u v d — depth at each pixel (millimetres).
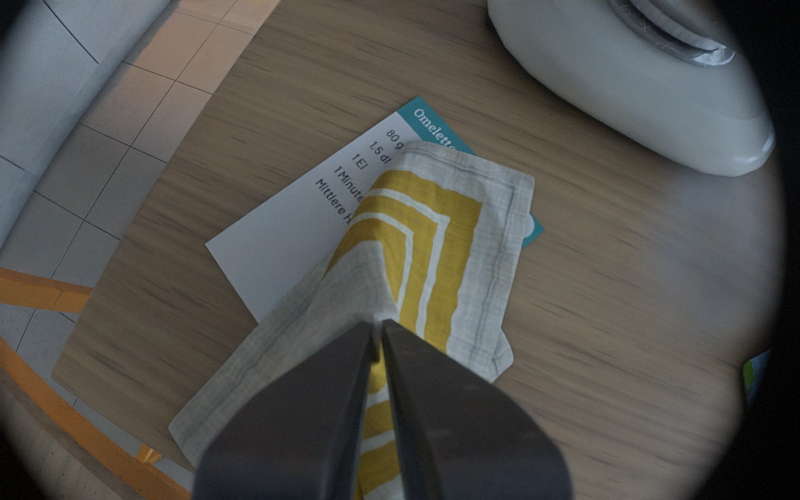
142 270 185
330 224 191
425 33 226
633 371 173
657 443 163
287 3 233
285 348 172
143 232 190
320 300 152
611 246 190
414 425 67
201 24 1358
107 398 167
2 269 320
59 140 1200
